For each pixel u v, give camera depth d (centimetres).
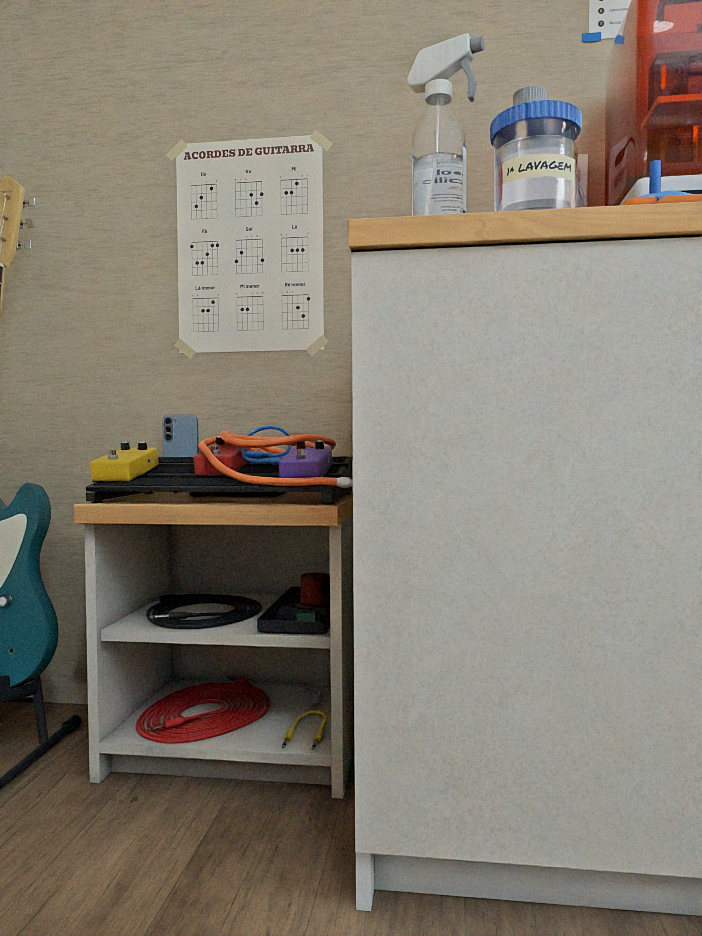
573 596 74.8
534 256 73.9
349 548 114.7
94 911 81.6
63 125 142.3
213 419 140.5
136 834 97.6
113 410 143.3
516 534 75.3
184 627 112.5
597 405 73.6
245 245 138.0
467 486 75.8
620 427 73.4
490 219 73.4
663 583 73.5
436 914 80.7
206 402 140.5
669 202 72.8
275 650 139.6
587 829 75.6
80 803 106.2
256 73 136.5
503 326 74.6
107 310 142.6
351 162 134.6
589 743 75.2
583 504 74.2
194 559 141.2
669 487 73.0
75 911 81.6
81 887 86.0
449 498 76.1
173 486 107.8
